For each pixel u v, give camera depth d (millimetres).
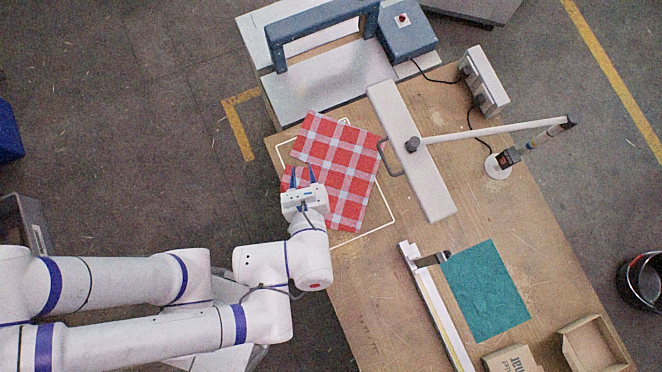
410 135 1061
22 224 2332
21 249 797
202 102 2493
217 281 1550
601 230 2342
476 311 1381
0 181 2390
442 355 1353
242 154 2427
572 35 2592
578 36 2590
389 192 1464
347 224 1433
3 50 2559
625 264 2285
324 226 1100
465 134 1015
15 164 2411
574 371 1179
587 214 2361
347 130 1504
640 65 2551
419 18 1537
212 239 2326
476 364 1348
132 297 1064
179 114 2477
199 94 2504
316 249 1034
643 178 2405
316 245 1040
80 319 2236
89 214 2353
